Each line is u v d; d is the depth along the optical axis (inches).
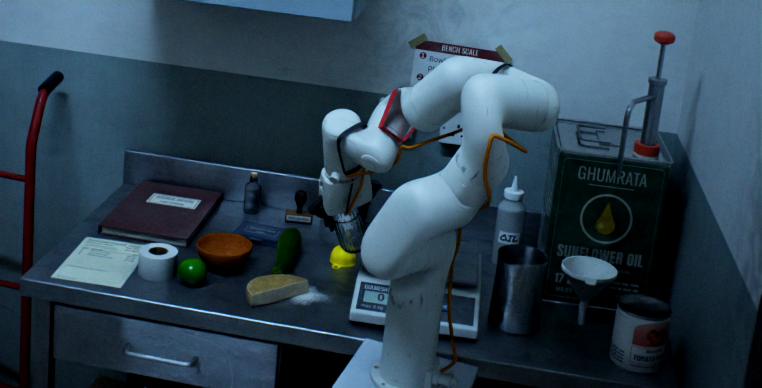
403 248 66.82
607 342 83.03
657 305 80.86
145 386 111.43
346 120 78.20
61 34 106.21
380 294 83.46
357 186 82.29
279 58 102.58
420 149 101.64
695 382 75.89
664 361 80.79
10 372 114.12
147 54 104.93
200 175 104.81
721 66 81.49
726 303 69.98
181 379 83.71
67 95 107.23
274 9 88.89
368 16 100.32
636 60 96.59
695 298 79.78
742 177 70.26
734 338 66.65
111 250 91.12
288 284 85.33
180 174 105.18
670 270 91.39
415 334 71.01
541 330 84.06
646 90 96.89
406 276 71.57
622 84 97.19
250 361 82.35
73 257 89.09
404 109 73.21
